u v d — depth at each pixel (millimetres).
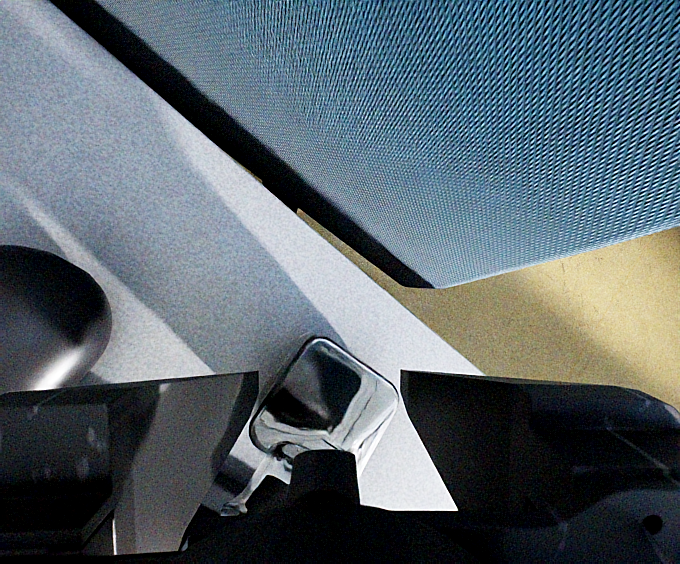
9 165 150
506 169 135
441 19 106
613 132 107
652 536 53
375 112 148
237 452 161
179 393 83
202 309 163
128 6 187
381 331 183
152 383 78
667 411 65
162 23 182
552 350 1089
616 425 65
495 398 76
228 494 148
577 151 117
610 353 1139
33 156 153
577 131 112
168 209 163
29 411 61
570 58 98
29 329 119
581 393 66
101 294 139
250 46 159
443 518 53
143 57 221
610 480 54
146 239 160
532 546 52
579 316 1125
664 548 53
